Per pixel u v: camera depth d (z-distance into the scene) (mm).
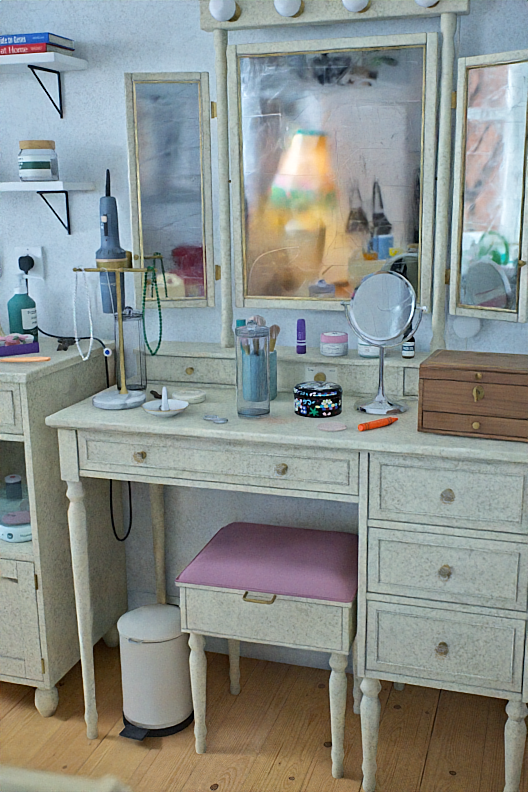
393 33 1869
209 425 1714
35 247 2237
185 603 1831
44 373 1893
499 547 1583
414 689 2161
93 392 2132
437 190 1838
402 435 1629
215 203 2075
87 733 1982
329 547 1880
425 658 1678
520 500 1552
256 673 2241
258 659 2307
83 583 1888
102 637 2430
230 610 1803
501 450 1531
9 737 1994
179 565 2337
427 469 1590
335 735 1816
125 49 2055
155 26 2021
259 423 1724
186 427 1702
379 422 1679
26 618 1993
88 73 2096
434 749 1932
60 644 2051
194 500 2277
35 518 1921
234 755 1920
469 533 1593
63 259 2231
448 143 1808
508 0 1788
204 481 1737
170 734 1992
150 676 1952
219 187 1976
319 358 1925
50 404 1946
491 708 2079
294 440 1634
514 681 1634
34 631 1995
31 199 2219
